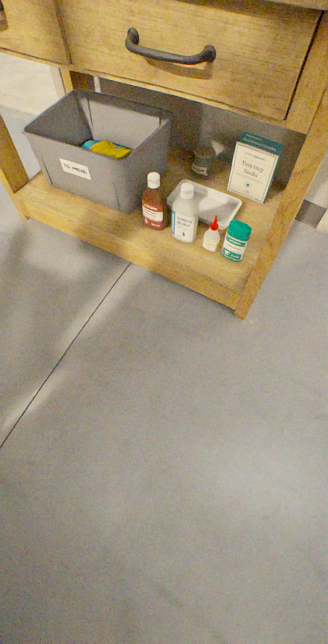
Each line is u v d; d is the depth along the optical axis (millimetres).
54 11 437
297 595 640
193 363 899
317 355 902
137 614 630
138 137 992
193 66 406
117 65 459
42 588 653
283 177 1028
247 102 412
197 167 994
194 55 369
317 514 713
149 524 716
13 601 642
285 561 670
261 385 867
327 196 994
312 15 308
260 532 701
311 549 679
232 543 692
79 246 1092
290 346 917
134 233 932
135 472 772
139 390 867
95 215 969
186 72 418
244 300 865
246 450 791
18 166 986
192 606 636
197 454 790
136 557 682
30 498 741
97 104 956
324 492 735
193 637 612
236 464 776
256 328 944
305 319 956
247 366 893
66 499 742
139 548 691
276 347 916
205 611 631
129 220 956
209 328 947
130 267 1048
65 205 994
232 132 985
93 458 788
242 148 855
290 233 1111
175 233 900
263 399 849
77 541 698
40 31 473
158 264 943
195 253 896
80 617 629
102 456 790
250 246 907
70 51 486
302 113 395
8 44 524
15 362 905
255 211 971
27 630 621
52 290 1013
